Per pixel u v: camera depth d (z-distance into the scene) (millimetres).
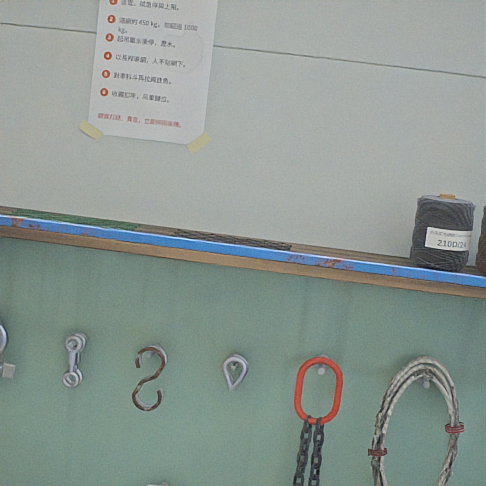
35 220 1772
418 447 1957
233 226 1955
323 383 1957
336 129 1912
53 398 2014
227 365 1906
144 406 1960
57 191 1979
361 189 1923
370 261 1836
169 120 1938
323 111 1910
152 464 2012
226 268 1945
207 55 1914
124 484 2024
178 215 1963
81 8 1927
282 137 1924
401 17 1873
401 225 1925
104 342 1988
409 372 1875
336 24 1886
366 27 1882
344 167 1920
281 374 1963
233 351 1966
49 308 1989
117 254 1962
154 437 2004
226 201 1950
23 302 1993
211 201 1953
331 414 1902
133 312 1974
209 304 1958
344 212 1932
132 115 1943
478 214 1908
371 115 1903
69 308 1985
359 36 1885
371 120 1904
